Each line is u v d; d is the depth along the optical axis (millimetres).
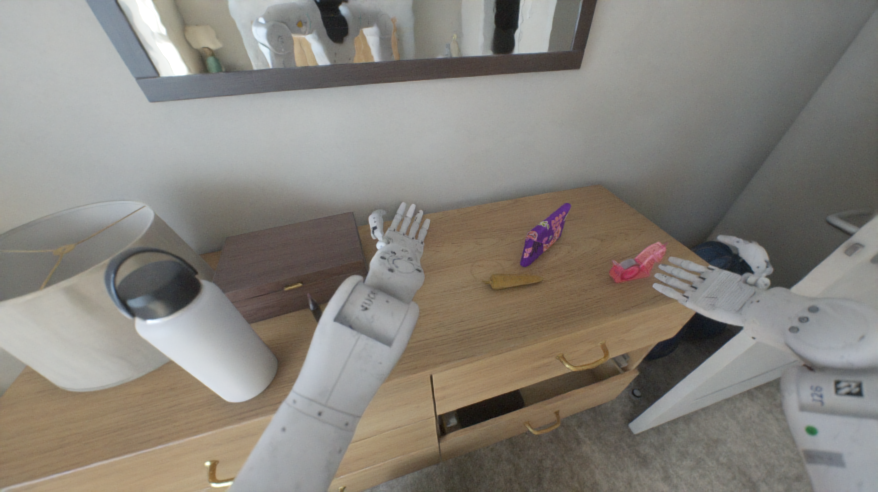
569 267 680
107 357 450
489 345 532
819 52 940
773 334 348
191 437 422
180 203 676
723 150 1116
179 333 337
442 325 564
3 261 467
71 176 581
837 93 1007
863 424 253
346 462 693
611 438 1137
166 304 323
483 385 628
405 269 394
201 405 455
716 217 1423
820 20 861
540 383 1112
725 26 786
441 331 554
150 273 330
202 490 565
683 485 1023
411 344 534
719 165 1168
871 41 914
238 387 434
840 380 285
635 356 937
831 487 250
